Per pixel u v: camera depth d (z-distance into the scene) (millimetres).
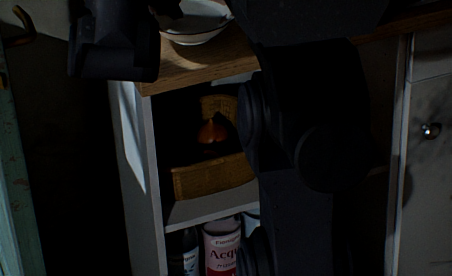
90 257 2590
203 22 1967
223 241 2330
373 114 2258
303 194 1657
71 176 2437
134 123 2023
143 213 2166
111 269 2637
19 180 1742
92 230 2547
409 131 2174
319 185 1395
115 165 2347
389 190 2277
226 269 2384
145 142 1967
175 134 2260
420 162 2236
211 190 2182
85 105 2346
